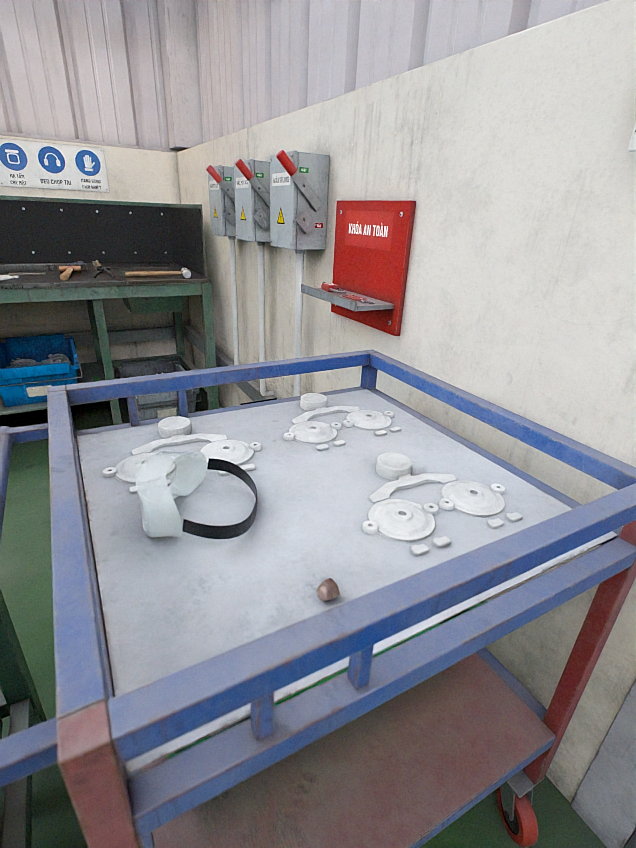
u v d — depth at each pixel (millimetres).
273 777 727
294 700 408
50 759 329
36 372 2156
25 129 2493
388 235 1138
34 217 2461
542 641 959
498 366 933
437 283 1042
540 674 979
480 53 844
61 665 327
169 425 855
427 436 908
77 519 479
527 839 860
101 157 2569
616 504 548
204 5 2375
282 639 355
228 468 710
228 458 779
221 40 2263
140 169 2685
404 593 404
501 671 919
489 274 913
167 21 2472
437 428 951
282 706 403
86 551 436
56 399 766
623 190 677
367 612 383
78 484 541
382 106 1099
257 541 598
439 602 413
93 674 322
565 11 855
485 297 932
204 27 2438
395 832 669
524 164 807
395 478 748
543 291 818
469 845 899
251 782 720
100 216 2604
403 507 667
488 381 963
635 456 729
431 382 930
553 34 725
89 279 2108
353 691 418
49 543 1640
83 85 2537
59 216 2512
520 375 891
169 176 2771
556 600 549
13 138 2364
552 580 560
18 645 921
